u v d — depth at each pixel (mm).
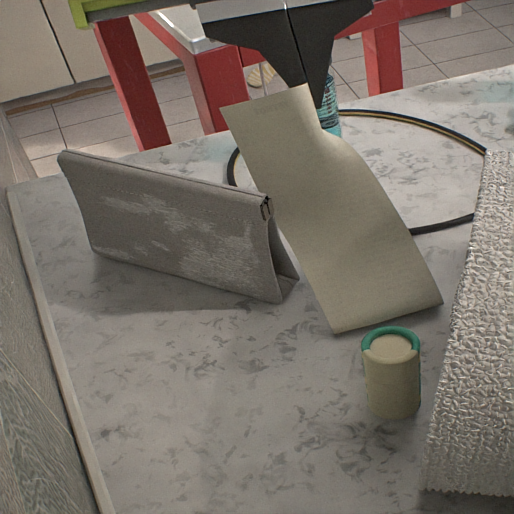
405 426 465
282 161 471
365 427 467
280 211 492
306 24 436
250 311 531
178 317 534
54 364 518
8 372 399
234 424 478
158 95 2130
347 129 636
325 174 469
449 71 2072
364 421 470
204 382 499
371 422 469
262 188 487
